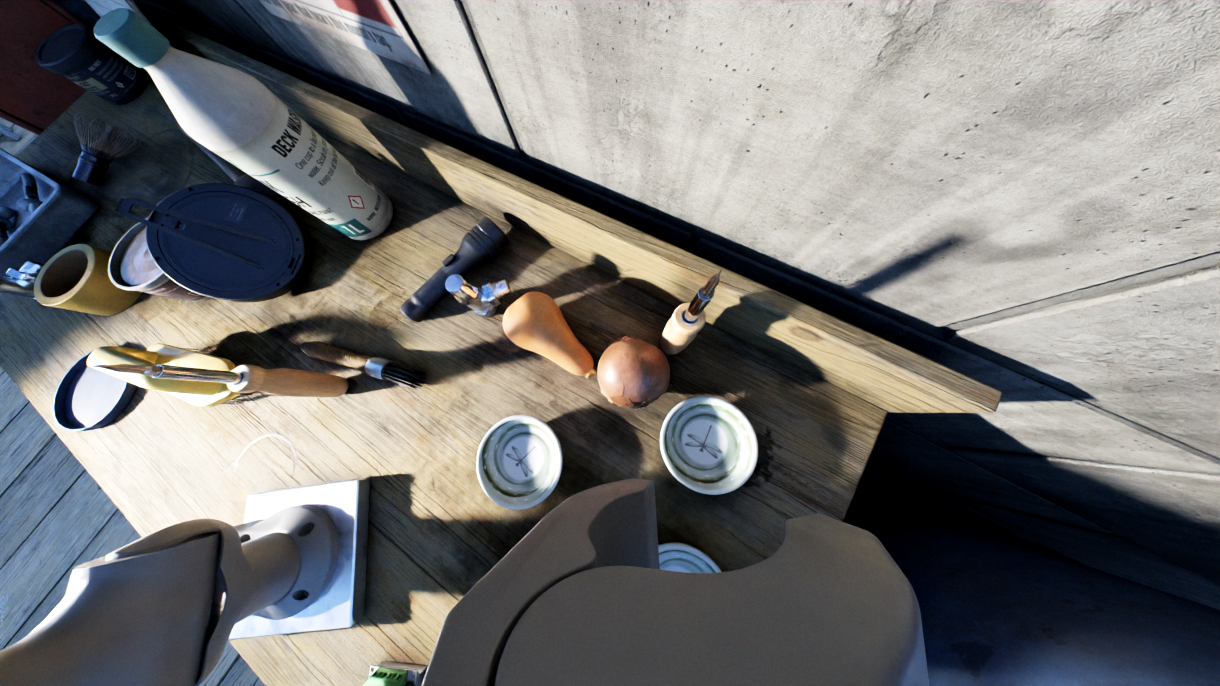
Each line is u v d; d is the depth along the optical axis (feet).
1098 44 0.332
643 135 0.754
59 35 1.732
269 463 1.192
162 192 1.654
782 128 0.573
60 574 4.152
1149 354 0.578
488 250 1.205
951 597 1.015
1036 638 0.818
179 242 1.191
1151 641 0.733
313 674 0.992
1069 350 0.656
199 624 0.735
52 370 1.436
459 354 1.212
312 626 0.974
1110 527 1.223
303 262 1.331
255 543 0.910
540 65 0.734
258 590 0.849
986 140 0.442
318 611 0.983
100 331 1.461
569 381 1.133
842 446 0.976
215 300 1.425
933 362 0.742
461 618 0.188
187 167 1.681
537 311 0.991
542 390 1.136
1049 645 0.793
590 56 0.648
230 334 1.367
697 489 0.925
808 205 0.684
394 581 1.033
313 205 1.146
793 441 0.996
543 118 0.888
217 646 0.757
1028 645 0.813
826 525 0.309
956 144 0.463
